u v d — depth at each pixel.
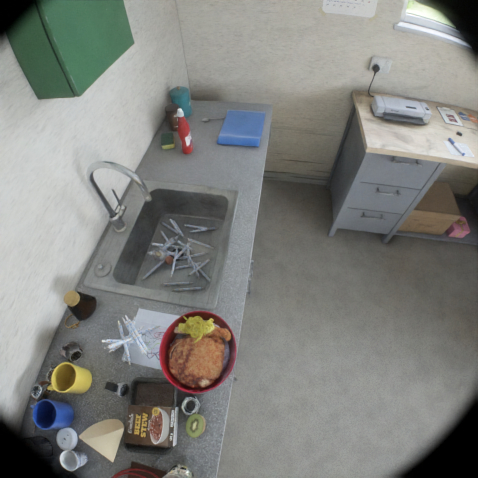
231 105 1.541
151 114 1.337
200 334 0.717
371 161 1.404
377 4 1.207
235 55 1.601
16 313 0.665
